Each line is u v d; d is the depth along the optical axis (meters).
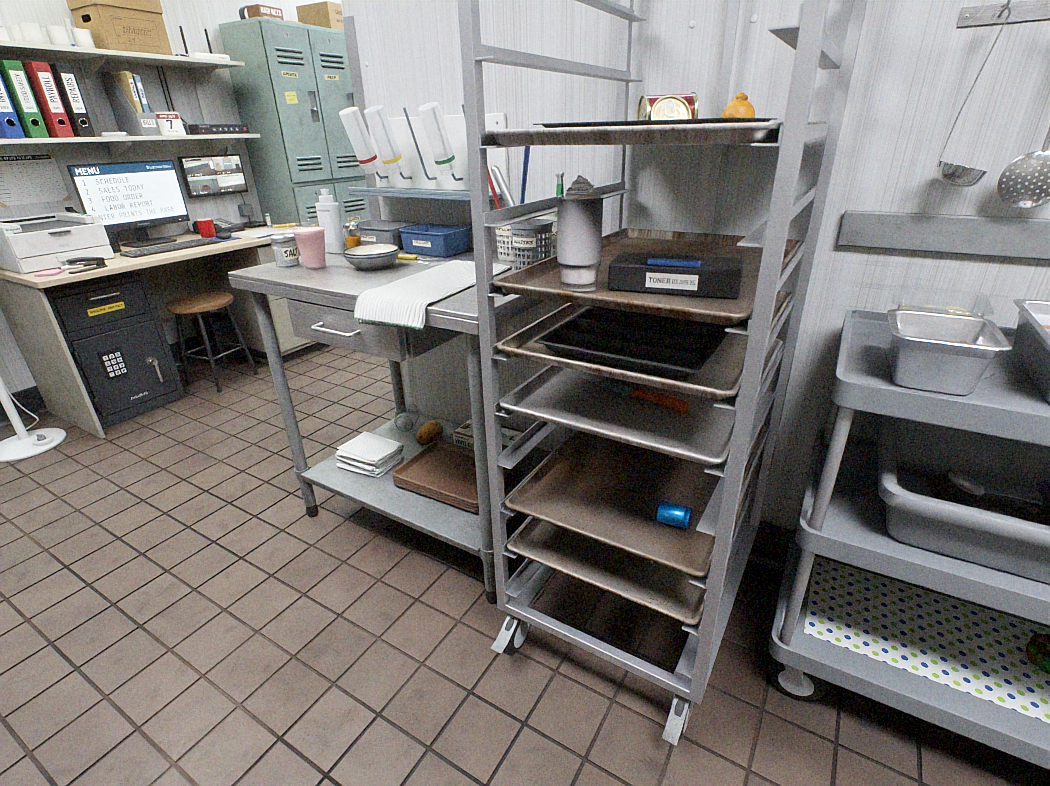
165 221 2.941
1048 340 0.866
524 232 1.379
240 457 2.345
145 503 2.065
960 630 1.260
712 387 0.917
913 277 1.237
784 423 1.523
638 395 1.170
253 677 1.389
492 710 1.296
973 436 1.208
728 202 1.378
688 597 1.155
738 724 1.252
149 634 1.523
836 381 0.950
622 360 0.980
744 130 0.706
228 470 2.256
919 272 1.228
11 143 2.267
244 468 2.267
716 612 1.025
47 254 2.355
